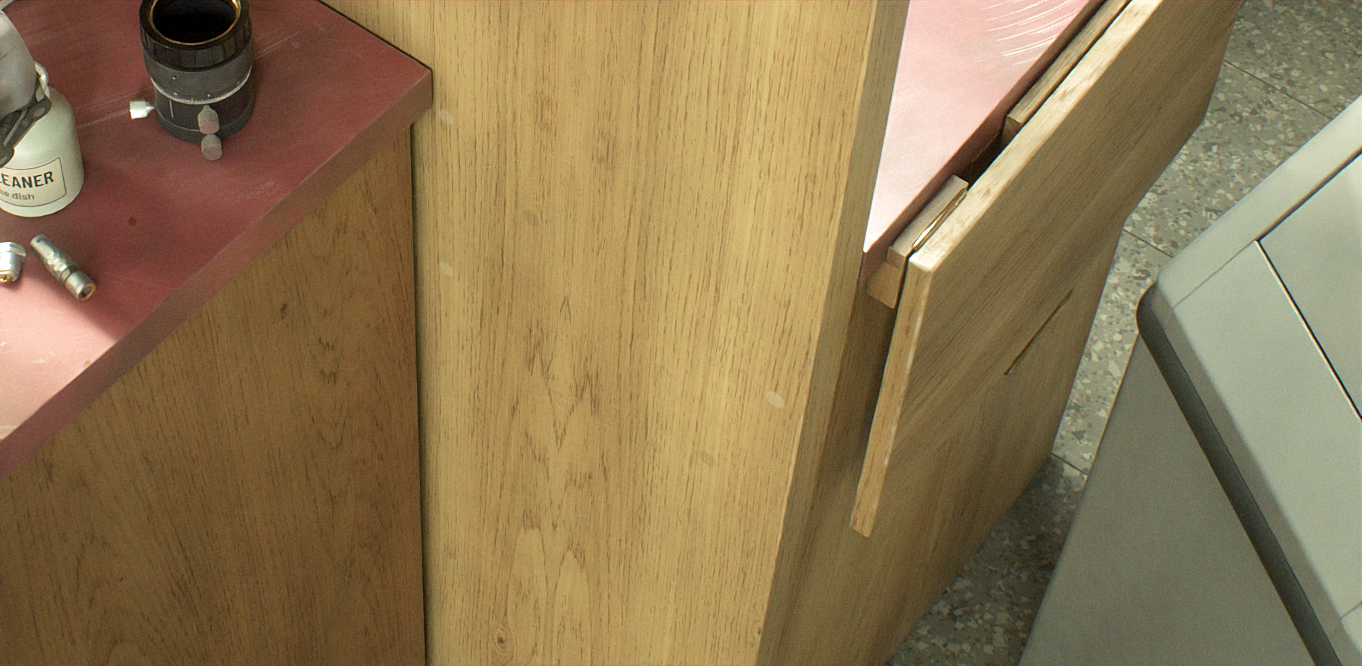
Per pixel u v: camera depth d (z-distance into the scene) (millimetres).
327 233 1539
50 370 1358
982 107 1489
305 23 1555
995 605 2189
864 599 1930
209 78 1438
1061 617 1910
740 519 1591
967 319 1555
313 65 1529
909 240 1440
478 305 1661
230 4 1462
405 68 1527
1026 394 2060
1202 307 1602
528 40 1440
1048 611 1937
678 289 1484
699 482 1599
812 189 1337
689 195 1420
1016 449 2147
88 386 1370
